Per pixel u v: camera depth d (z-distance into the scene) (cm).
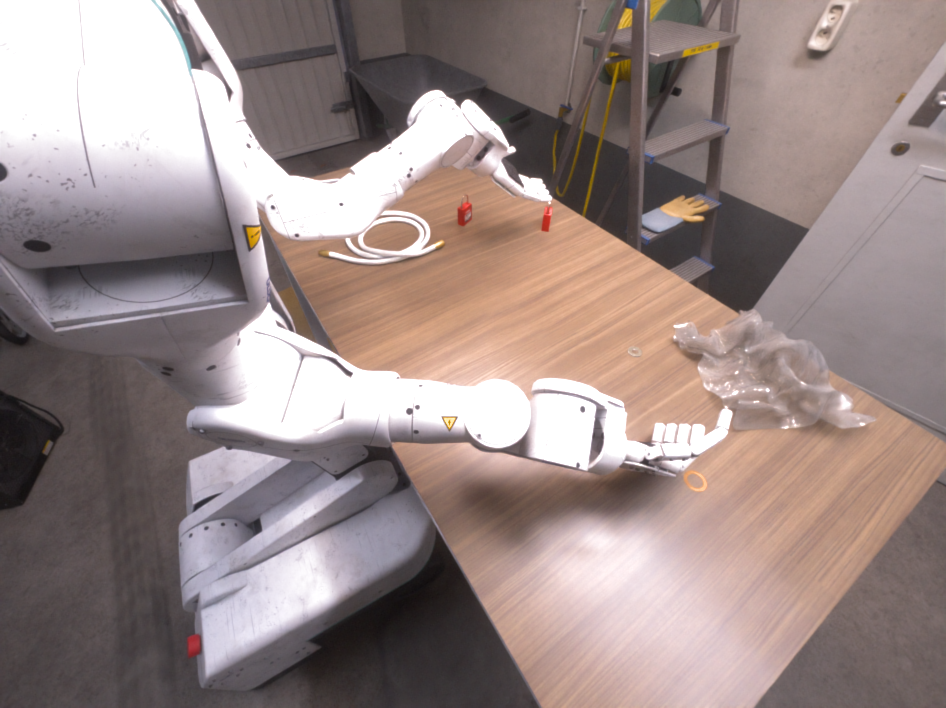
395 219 105.8
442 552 125.4
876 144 104.1
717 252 175.6
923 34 105.0
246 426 39.6
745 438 63.1
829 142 129.5
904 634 109.8
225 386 37.6
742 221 161.6
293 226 61.8
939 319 114.1
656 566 51.4
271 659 88.3
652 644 46.1
